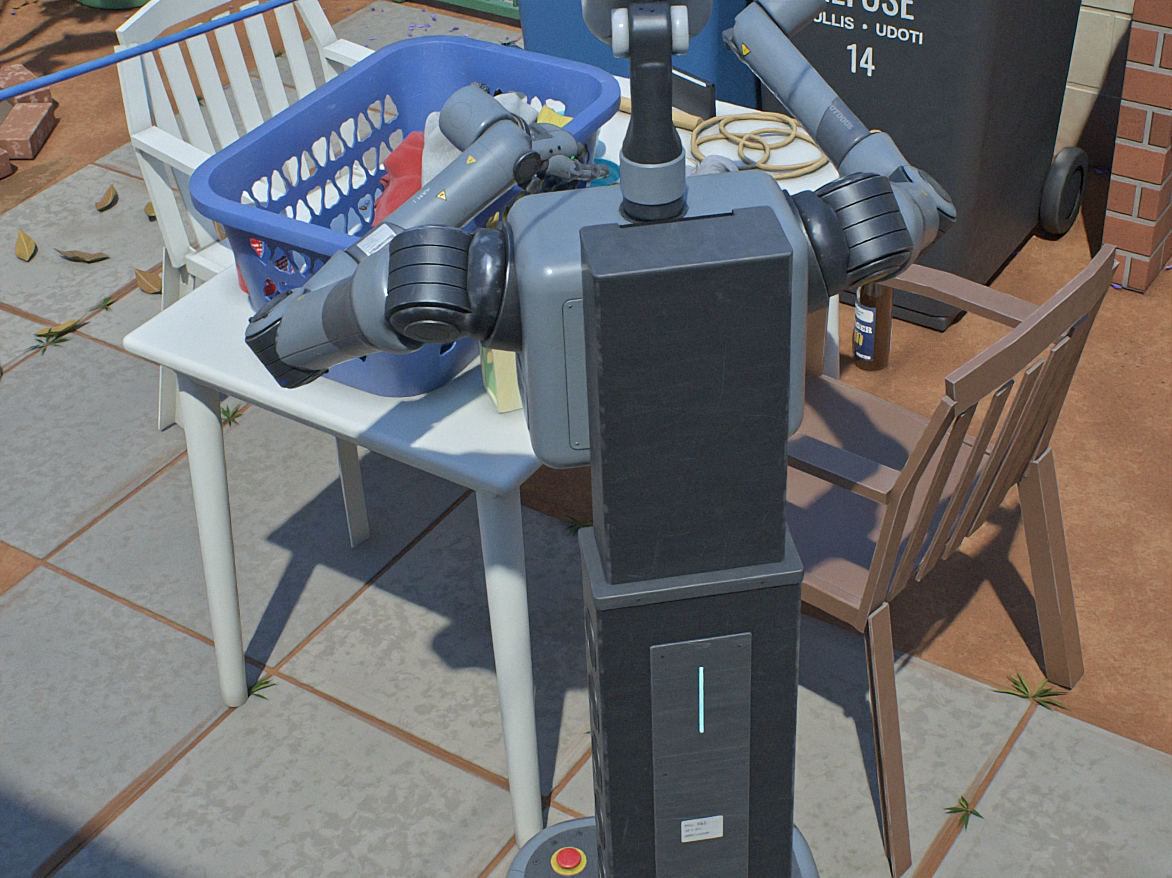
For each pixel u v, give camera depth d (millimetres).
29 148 4752
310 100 2676
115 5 5548
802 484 2818
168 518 3520
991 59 3558
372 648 3198
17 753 3026
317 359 2008
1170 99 3773
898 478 2390
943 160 3694
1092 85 4403
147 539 3470
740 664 1877
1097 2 4291
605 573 1815
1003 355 2338
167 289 3528
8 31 5464
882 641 2579
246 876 2794
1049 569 2926
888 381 3804
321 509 3524
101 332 4072
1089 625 3179
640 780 1950
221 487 2843
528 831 2785
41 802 2936
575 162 2339
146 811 2910
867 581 2519
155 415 3802
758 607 1840
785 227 1781
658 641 1844
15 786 2966
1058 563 2928
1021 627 3182
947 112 3628
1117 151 3897
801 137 3101
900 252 1893
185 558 3420
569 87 2742
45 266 4319
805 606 3248
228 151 2554
